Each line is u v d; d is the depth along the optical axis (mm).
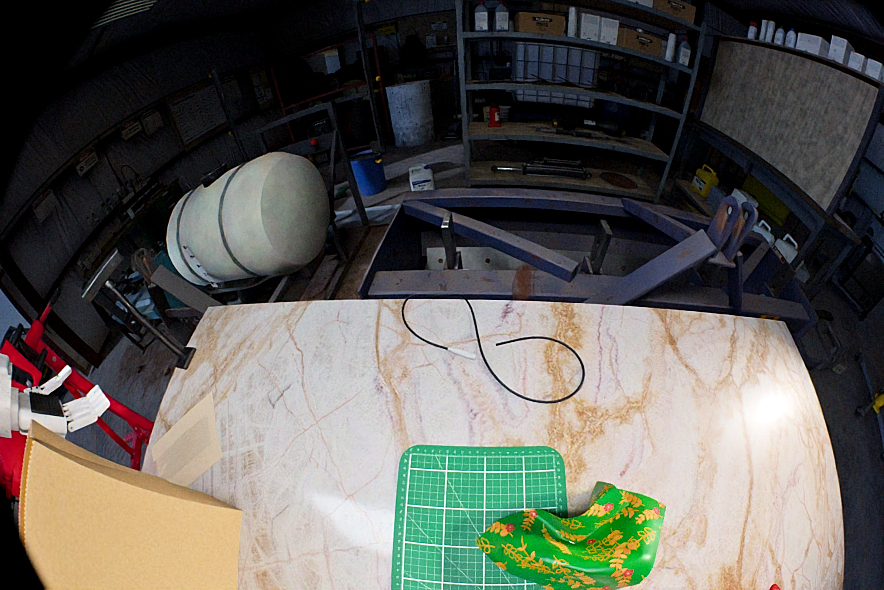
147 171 1535
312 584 237
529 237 1265
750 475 298
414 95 2520
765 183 1133
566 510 307
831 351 972
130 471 130
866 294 1224
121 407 566
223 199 697
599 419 377
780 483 277
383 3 2520
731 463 316
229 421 364
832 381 1060
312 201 986
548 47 1923
